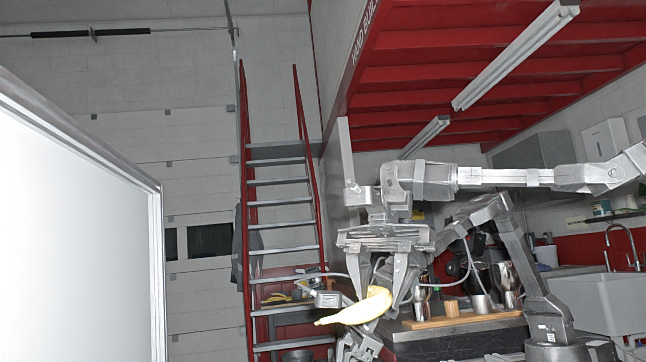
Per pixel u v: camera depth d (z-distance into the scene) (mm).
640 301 2608
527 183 586
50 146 749
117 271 1014
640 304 2605
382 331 1538
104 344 906
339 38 2881
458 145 4985
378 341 697
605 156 3057
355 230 645
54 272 727
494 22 2332
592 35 2427
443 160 4925
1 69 562
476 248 3349
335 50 3075
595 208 3176
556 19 2007
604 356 954
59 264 746
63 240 768
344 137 3167
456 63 2773
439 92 3182
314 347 4339
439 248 819
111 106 4657
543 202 3542
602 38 2430
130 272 1103
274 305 3249
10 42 4694
